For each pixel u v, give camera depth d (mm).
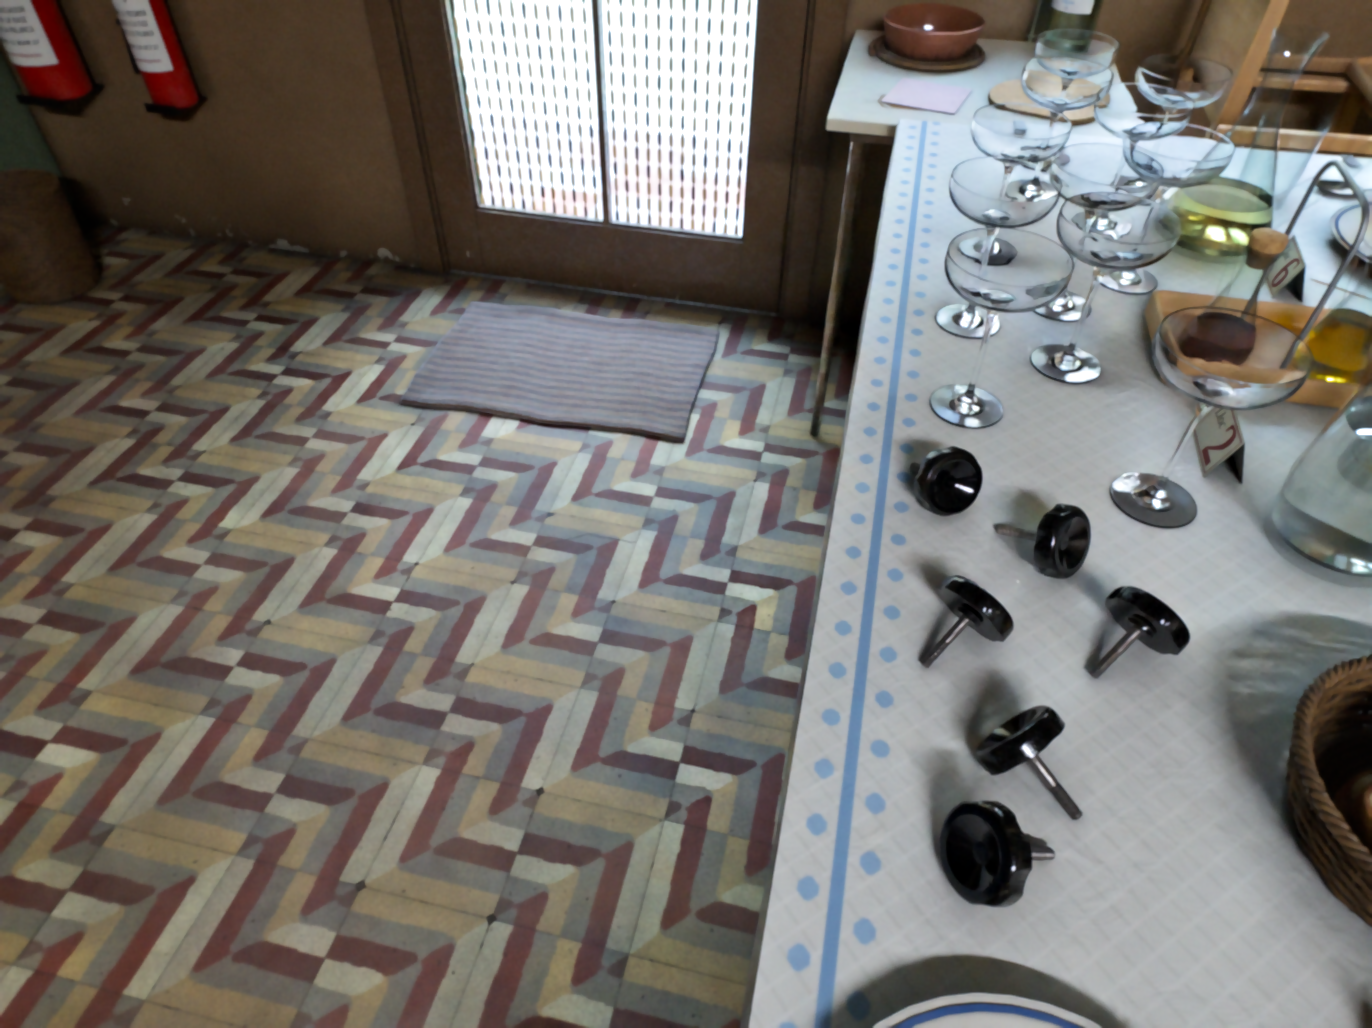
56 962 1221
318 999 1187
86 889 1291
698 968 1218
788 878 544
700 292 2414
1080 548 717
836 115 1519
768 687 1546
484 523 1829
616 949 1234
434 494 1891
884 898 536
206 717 1495
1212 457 811
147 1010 1178
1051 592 711
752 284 2361
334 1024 1166
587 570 1739
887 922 526
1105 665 648
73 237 2501
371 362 2236
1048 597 708
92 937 1244
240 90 2332
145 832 1352
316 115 2328
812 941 518
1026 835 566
